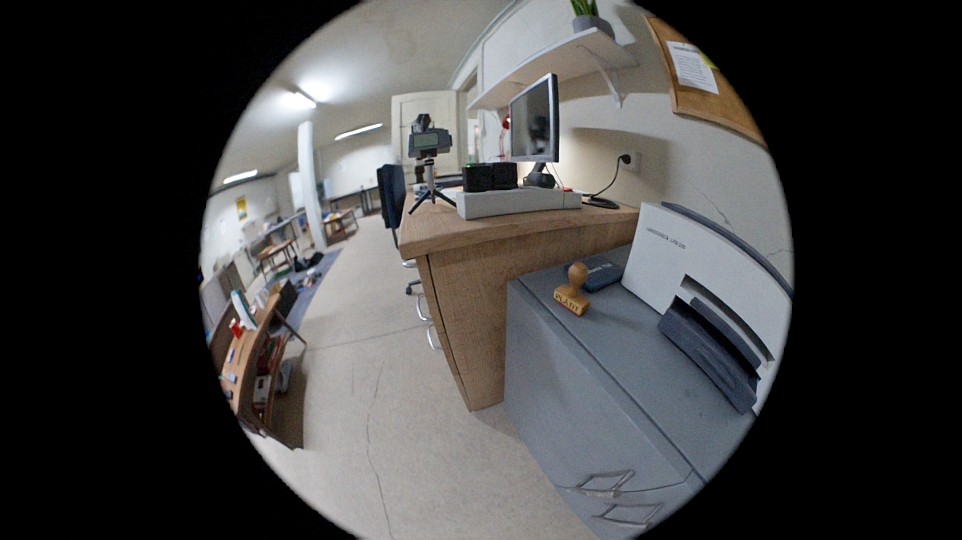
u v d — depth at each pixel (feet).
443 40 2.475
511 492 1.085
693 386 0.325
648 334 0.600
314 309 3.598
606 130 1.645
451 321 1.142
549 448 0.919
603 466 0.411
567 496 0.721
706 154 0.658
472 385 1.642
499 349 1.503
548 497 0.961
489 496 1.038
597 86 1.377
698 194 0.925
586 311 0.763
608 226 1.384
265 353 1.320
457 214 1.145
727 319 0.326
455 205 1.255
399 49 2.319
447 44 2.753
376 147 11.689
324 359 2.417
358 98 4.626
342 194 11.915
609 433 0.413
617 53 0.658
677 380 0.381
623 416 0.365
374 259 6.089
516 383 1.249
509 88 2.280
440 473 1.277
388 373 2.510
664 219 0.580
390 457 1.319
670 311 0.518
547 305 0.811
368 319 3.547
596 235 1.361
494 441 1.734
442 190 2.346
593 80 1.363
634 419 0.335
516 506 0.893
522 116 1.898
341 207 12.563
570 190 1.276
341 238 8.773
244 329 0.894
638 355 0.528
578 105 1.810
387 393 2.193
